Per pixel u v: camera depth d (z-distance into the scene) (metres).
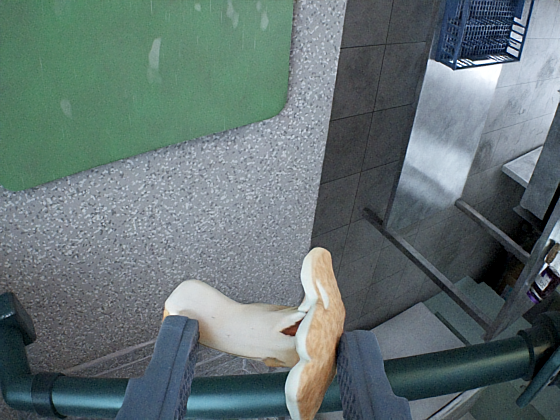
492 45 1.642
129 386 0.112
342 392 0.138
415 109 1.752
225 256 0.515
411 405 2.617
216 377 0.251
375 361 0.135
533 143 3.083
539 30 2.321
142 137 0.364
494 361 0.229
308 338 0.130
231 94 0.388
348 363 0.137
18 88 0.282
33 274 0.385
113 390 0.246
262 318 0.152
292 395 0.125
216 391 0.241
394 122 2.039
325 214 2.135
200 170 0.430
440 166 2.075
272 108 0.420
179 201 0.436
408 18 1.725
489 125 2.548
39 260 0.381
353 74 1.741
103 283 0.438
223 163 0.440
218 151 0.429
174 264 0.478
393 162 2.203
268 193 0.496
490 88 1.963
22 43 0.266
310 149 0.493
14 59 0.269
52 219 0.368
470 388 0.233
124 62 0.319
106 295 0.449
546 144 1.354
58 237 0.381
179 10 0.319
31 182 0.327
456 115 1.921
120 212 0.405
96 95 0.321
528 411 2.687
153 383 0.114
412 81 1.951
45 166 0.327
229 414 0.239
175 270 0.484
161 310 0.507
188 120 0.379
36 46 0.274
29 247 0.368
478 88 1.906
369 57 1.735
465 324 3.230
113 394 0.244
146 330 0.512
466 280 3.694
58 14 0.270
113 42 0.305
